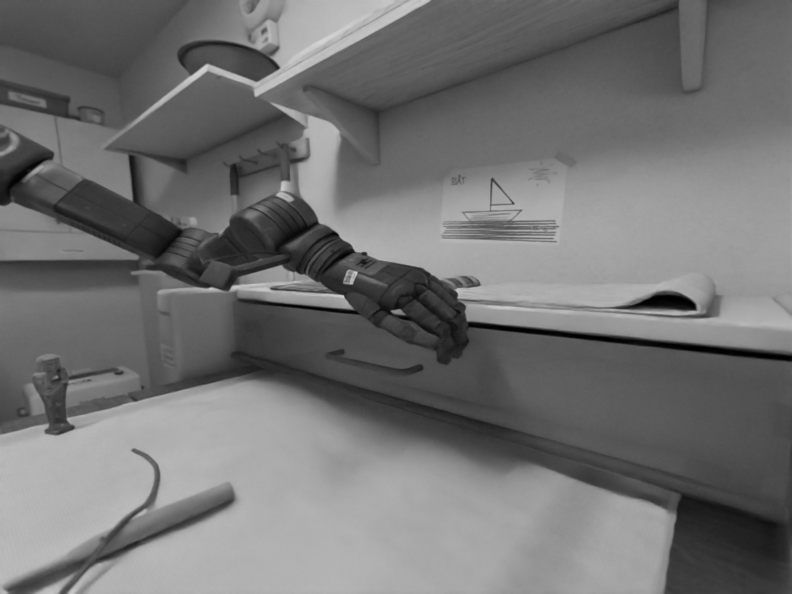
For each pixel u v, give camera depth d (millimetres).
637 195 586
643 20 557
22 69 1738
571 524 300
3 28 1568
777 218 491
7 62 1701
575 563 261
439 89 773
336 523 305
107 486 364
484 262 765
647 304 370
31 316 1806
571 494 339
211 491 324
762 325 276
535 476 367
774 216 492
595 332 348
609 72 591
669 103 548
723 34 505
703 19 474
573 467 381
